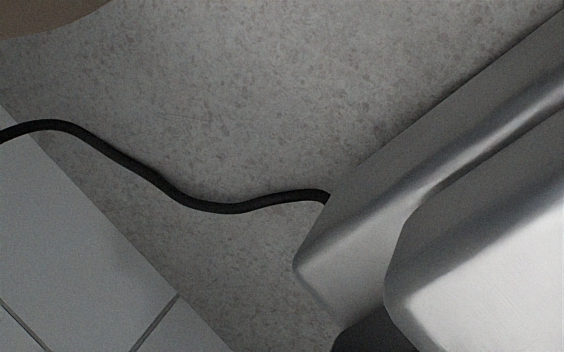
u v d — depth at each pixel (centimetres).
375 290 25.0
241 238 38.1
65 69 37.3
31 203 37.1
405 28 31.1
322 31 32.3
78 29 36.1
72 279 36.2
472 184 17.4
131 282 38.9
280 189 36.2
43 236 36.4
